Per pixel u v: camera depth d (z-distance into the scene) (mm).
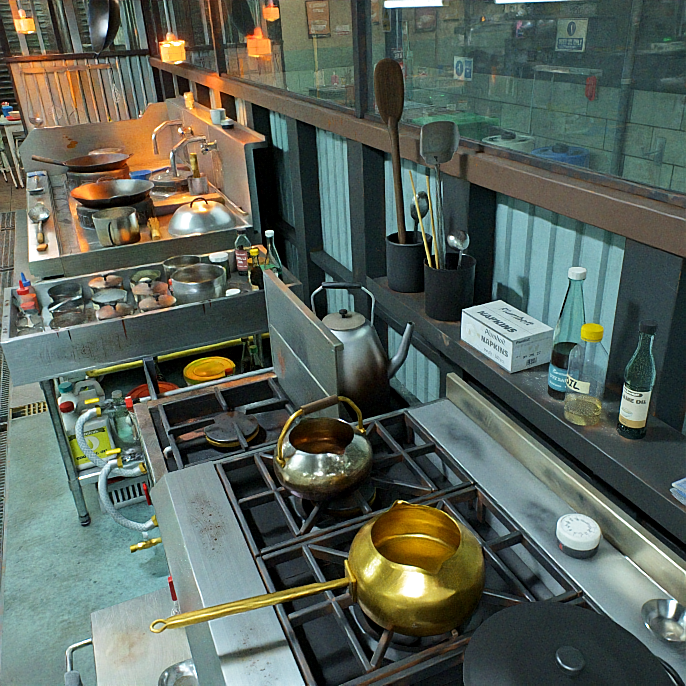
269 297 1969
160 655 1373
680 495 1141
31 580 2449
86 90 6216
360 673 1039
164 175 4286
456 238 1709
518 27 5204
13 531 2687
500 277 1933
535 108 5213
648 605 1018
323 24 6831
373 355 1816
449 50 6118
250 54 11716
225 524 1247
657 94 4171
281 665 977
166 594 1513
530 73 5184
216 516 1268
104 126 5022
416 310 1893
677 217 1208
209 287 2489
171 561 1209
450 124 1736
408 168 2303
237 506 1284
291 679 956
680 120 4060
